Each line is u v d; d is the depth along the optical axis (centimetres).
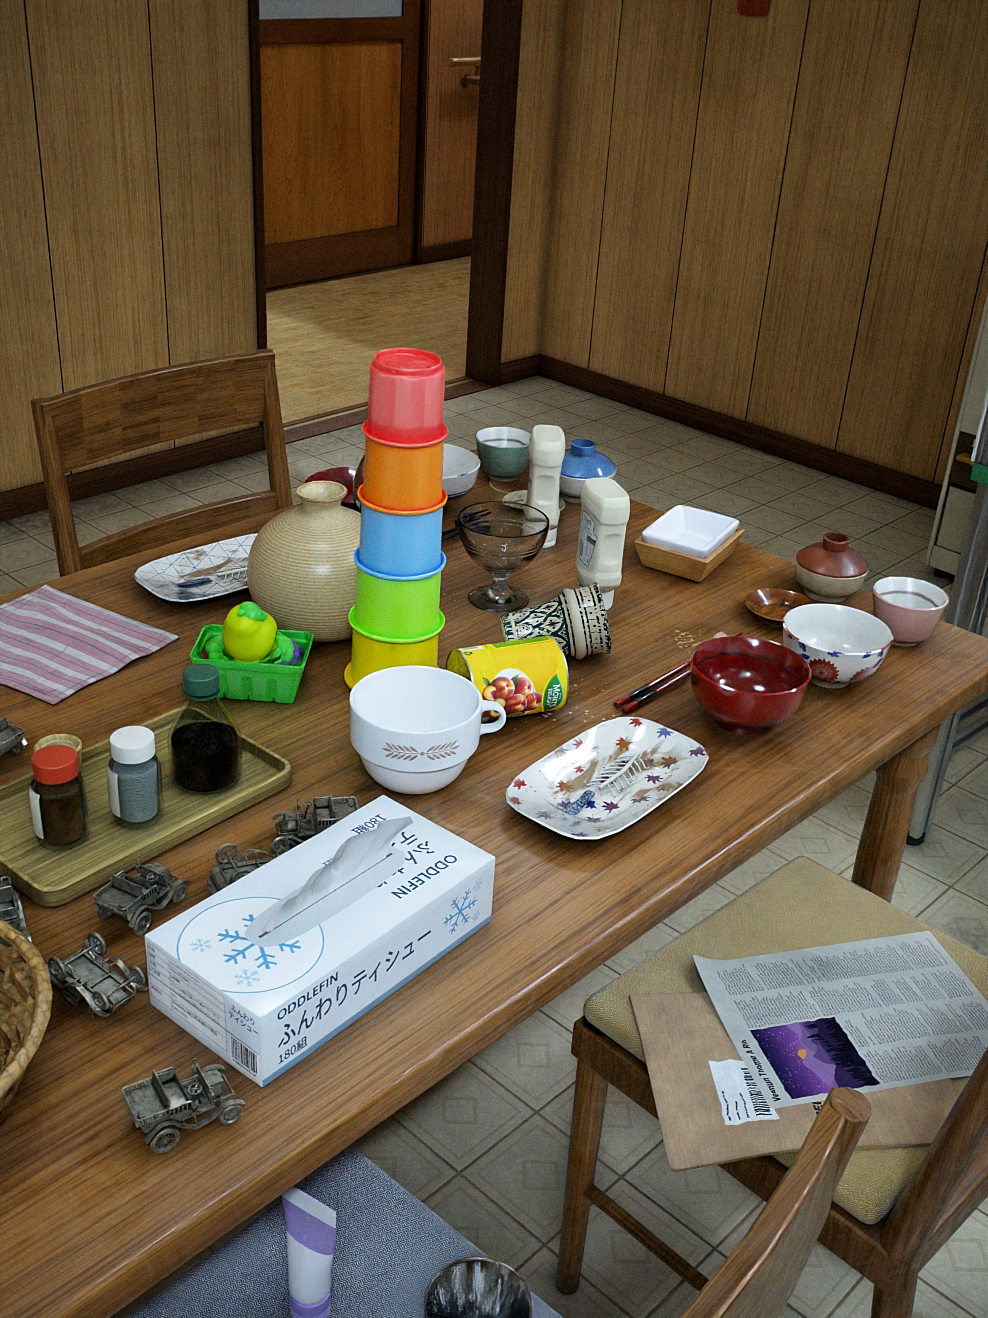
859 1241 125.4
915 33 353.9
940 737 237.7
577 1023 146.5
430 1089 192.8
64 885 109.5
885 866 170.0
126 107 333.2
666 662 151.0
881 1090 135.3
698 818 125.6
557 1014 207.1
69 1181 87.3
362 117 560.0
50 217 329.7
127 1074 95.3
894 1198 125.9
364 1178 123.3
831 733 139.9
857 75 367.9
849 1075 136.8
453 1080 194.5
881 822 167.7
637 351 448.0
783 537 368.4
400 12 554.6
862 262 383.8
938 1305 167.6
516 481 194.7
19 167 319.6
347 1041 99.1
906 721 142.8
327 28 531.0
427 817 123.4
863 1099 82.8
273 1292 112.9
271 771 127.4
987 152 350.8
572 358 468.1
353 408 438.1
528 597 163.0
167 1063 96.4
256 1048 93.3
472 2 576.3
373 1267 115.5
